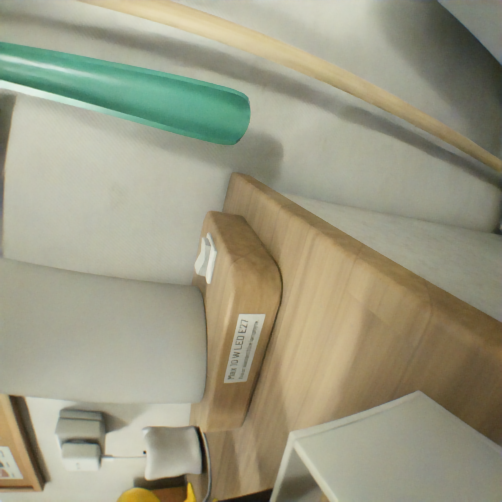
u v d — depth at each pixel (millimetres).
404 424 58
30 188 216
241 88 307
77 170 239
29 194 216
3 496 203
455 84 477
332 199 398
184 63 271
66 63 181
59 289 140
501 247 393
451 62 461
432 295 92
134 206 277
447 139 405
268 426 146
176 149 288
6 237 207
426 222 465
